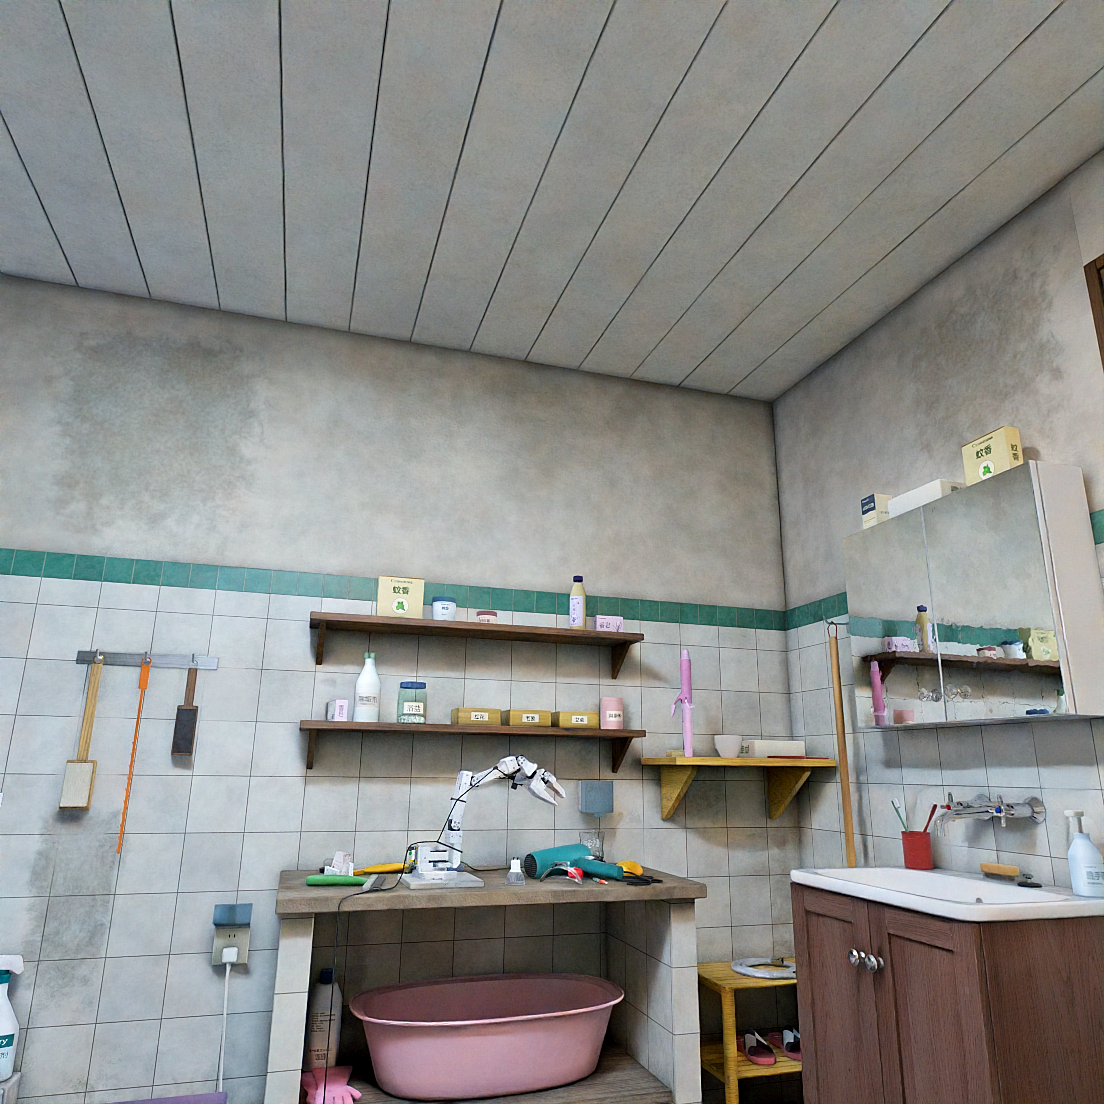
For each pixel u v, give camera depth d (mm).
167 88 1719
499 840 2380
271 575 2372
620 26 1562
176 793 2154
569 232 2162
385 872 2128
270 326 2595
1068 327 1901
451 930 2277
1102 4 1506
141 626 2231
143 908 2065
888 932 1666
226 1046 2045
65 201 2068
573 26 1564
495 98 1734
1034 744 1855
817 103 1736
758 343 2709
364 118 1792
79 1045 1954
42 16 1557
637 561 2786
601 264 2297
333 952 2172
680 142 1848
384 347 2699
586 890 1927
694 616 2768
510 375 2819
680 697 2445
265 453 2486
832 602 2622
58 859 2036
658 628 2715
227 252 2265
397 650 2429
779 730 2757
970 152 1867
